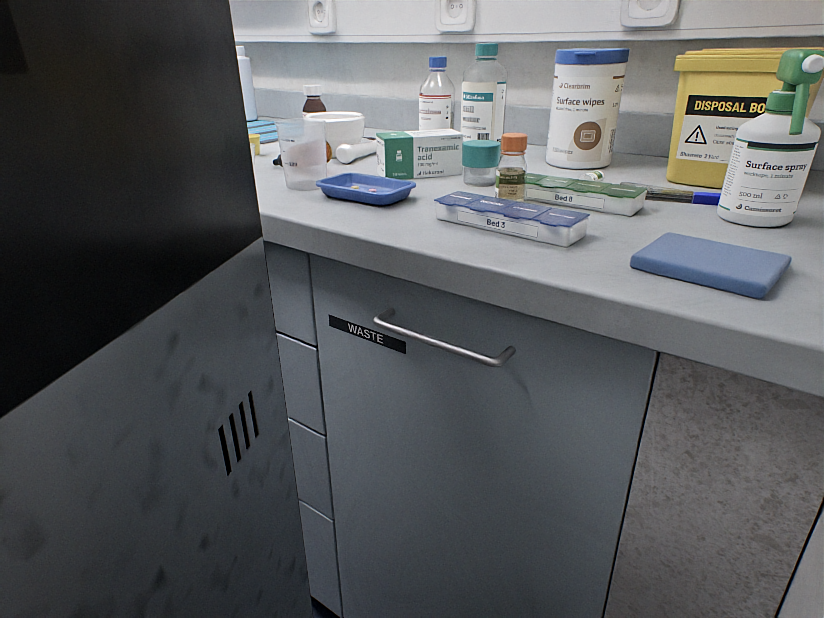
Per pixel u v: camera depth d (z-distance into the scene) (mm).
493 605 766
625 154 994
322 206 725
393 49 1224
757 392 456
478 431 660
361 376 755
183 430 481
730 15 817
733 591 537
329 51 1330
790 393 442
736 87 708
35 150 319
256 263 581
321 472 909
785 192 598
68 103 338
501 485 671
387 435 768
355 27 1201
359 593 982
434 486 748
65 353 351
